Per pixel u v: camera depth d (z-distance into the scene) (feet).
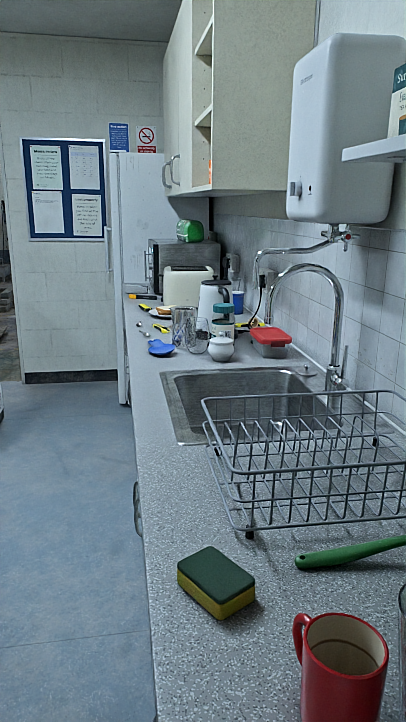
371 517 2.918
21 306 13.524
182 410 4.383
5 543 7.524
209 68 6.814
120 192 11.094
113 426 11.483
